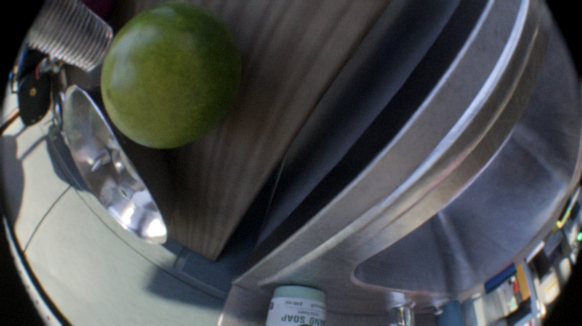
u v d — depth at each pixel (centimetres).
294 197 18.0
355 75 20.6
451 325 18.9
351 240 9.7
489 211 23.4
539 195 11.0
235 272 20.8
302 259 12.2
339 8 5.6
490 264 17.4
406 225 8.8
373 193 8.1
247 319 16.6
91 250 10.9
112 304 8.7
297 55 7.1
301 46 6.8
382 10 5.4
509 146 22.0
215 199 13.1
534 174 13.4
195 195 13.3
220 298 18.4
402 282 16.8
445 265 25.1
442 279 21.3
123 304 9.8
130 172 11.7
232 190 12.2
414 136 6.3
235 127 9.4
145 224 13.3
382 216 8.3
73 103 6.1
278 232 13.9
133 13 5.6
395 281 16.5
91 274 9.0
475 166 6.1
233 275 21.0
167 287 15.3
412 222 8.6
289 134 9.3
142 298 12.2
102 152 10.0
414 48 9.1
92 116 9.0
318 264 11.9
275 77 7.8
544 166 10.7
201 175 11.9
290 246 11.6
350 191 8.2
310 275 13.6
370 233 9.2
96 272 9.7
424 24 8.7
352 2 5.4
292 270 13.1
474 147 5.6
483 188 27.1
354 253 10.8
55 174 10.5
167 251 18.7
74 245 9.0
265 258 13.4
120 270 12.5
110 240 13.9
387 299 17.3
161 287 14.8
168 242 19.6
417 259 21.7
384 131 7.4
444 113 5.5
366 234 9.3
